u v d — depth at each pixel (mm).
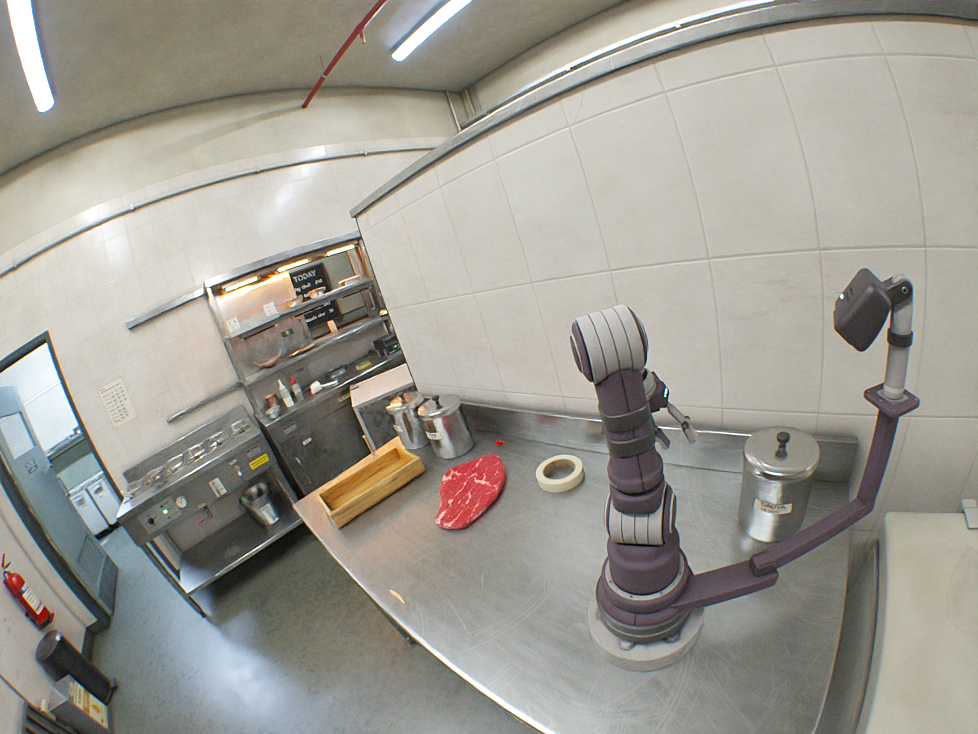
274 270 2309
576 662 400
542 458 934
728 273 531
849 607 372
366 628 1387
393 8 1783
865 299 226
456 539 734
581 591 522
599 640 387
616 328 274
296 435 2130
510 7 2105
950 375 272
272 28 1483
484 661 440
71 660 601
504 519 755
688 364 654
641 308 677
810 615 297
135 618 1398
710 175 479
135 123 1486
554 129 620
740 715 228
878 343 373
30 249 1045
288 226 2544
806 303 451
